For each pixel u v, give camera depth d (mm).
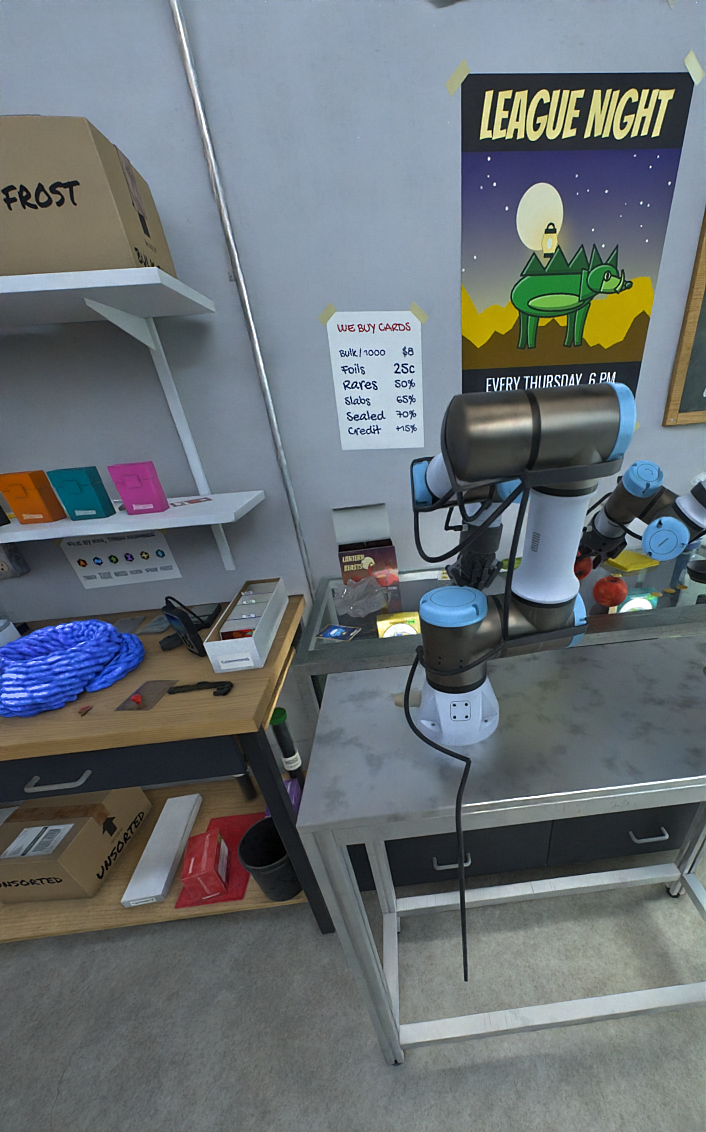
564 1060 1003
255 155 795
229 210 830
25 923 1209
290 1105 969
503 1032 961
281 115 772
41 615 1231
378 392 1016
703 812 1106
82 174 617
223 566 1206
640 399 1082
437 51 750
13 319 813
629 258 928
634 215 891
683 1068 977
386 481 1127
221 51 727
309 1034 1076
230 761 840
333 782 553
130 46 715
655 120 820
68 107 743
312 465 1089
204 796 1569
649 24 758
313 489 1120
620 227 899
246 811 1497
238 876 1284
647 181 865
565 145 826
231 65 736
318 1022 1096
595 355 1019
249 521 1147
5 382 938
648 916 1261
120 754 802
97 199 632
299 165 807
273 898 1201
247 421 1023
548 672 735
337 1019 1099
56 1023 1132
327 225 855
